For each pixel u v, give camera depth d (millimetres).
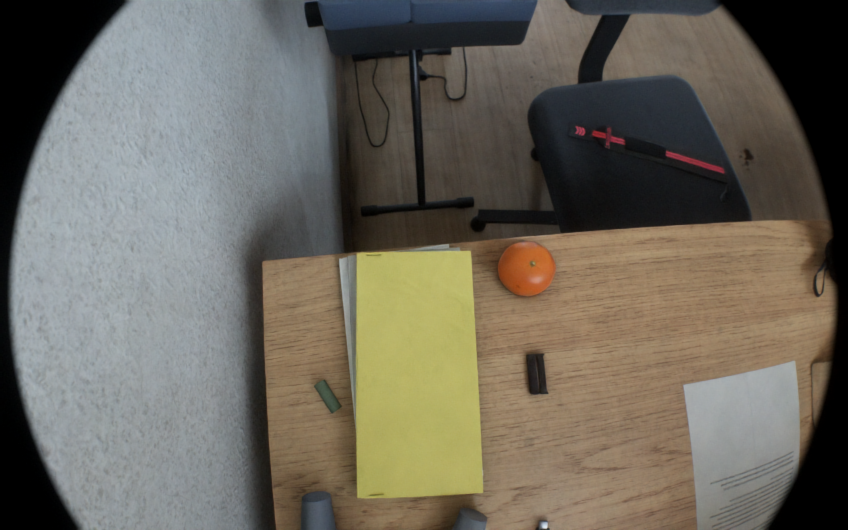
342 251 1039
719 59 1317
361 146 1192
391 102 1225
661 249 370
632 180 679
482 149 1199
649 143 692
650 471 330
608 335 353
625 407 341
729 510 322
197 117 309
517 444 333
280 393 337
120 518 177
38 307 144
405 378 323
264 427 403
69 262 167
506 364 346
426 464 312
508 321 353
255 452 372
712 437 336
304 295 354
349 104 1220
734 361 351
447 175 1180
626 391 344
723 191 682
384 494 306
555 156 691
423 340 331
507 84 1249
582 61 777
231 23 380
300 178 658
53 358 151
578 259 366
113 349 196
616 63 1283
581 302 358
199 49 310
